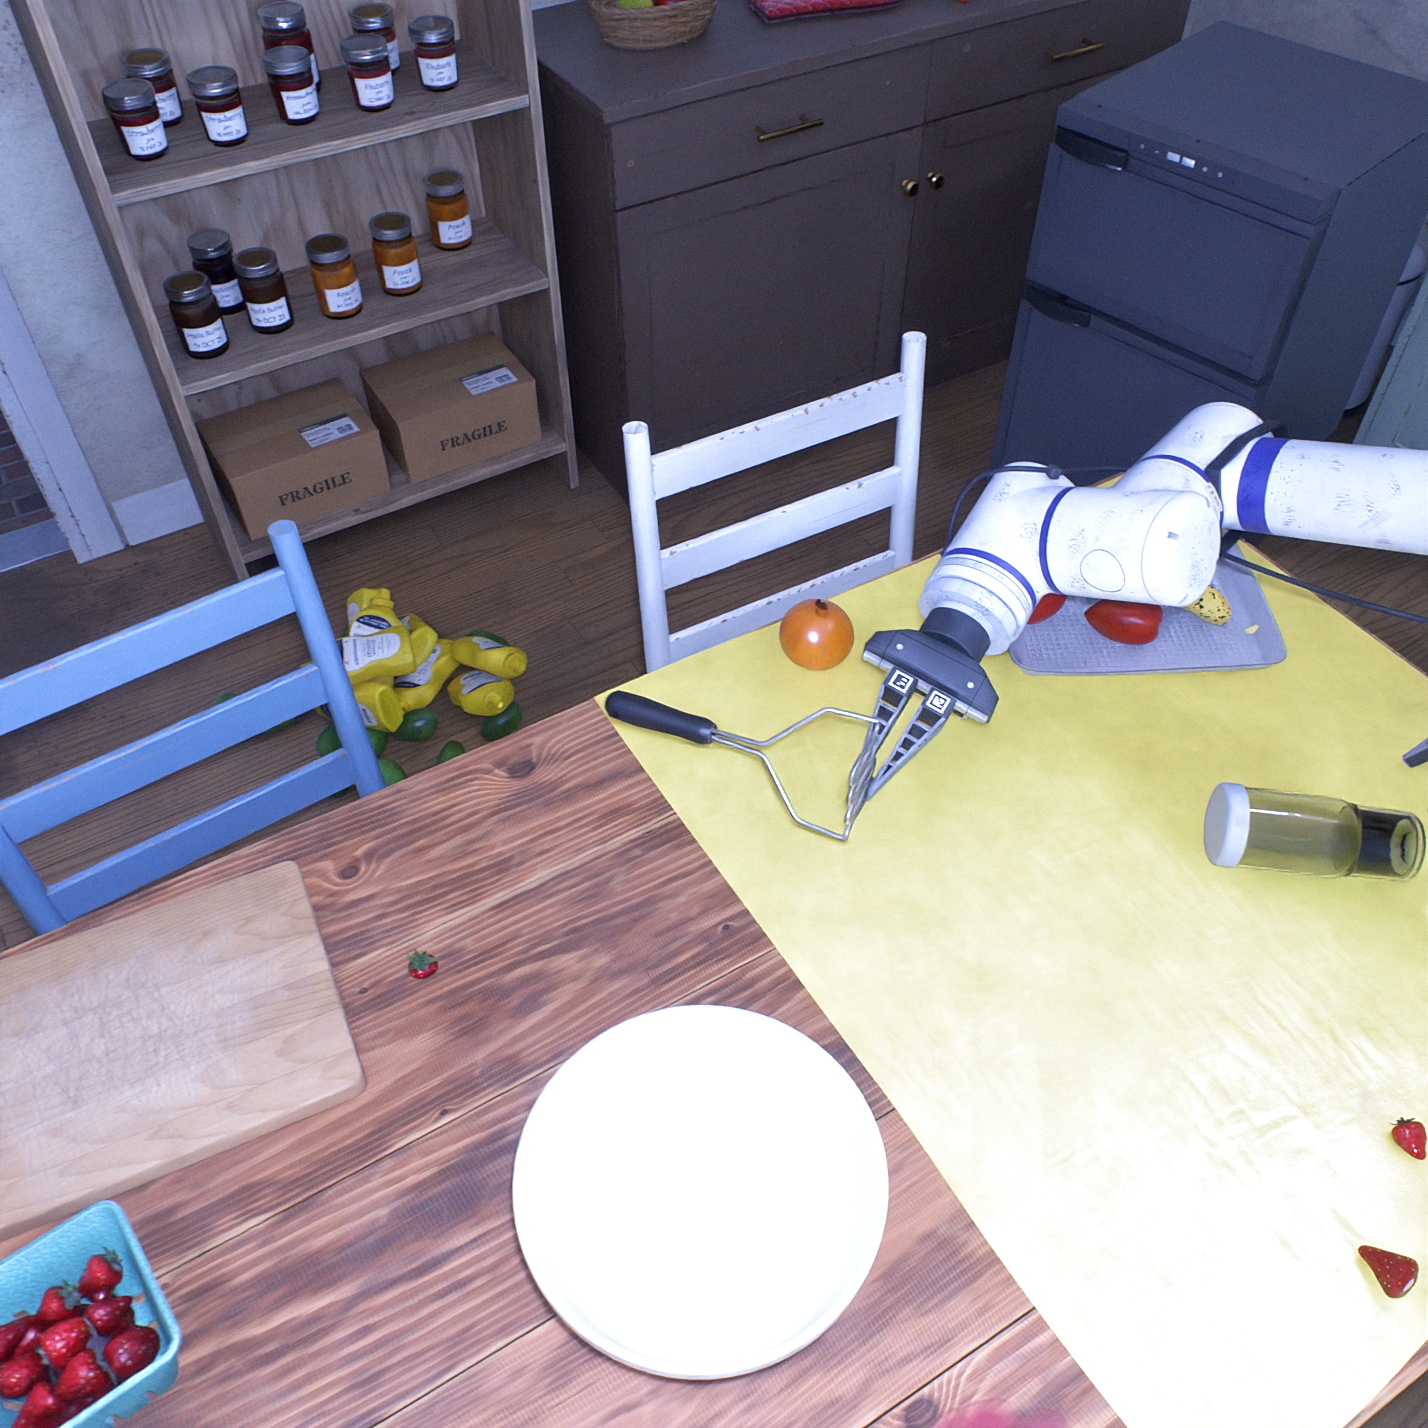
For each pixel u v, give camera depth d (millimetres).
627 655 2481
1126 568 1114
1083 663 1403
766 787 1291
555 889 1210
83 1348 889
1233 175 1973
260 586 1308
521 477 2855
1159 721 1349
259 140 2090
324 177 2405
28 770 2292
